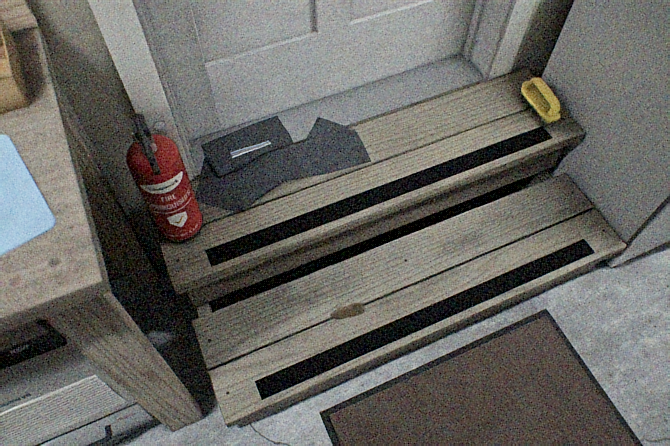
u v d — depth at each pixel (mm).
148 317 1654
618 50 1413
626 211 1585
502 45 1579
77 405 1151
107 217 1400
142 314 1659
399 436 1466
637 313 1670
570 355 1587
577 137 1587
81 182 824
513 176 1674
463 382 1544
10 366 1005
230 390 1361
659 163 1418
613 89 1473
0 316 684
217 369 1389
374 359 1413
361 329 1448
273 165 1504
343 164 1513
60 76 1088
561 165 1781
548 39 1670
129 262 1591
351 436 1466
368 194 1461
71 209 768
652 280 1729
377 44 1552
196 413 1437
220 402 1346
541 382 1545
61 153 821
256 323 1455
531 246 1584
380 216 1463
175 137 1329
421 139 1565
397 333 1441
